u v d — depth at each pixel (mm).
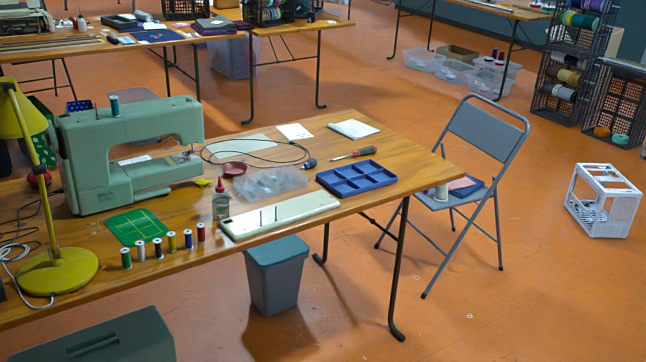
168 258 1481
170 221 1636
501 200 3366
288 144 2142
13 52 2997
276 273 2270
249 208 1719
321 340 2283
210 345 2232
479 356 2246
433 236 2990
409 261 2784
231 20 3895
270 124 4233
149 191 1736
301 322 2369
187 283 2560
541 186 3547
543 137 4244
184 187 1815
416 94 4978
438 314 2452
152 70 5231
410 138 4119
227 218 1634
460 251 2880
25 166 3474
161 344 1783
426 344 2290
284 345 2249
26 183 1793
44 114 3525
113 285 1377
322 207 1713
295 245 2320
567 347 2315
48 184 1780
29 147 1217
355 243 2900
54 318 2329
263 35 3636
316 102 4508
